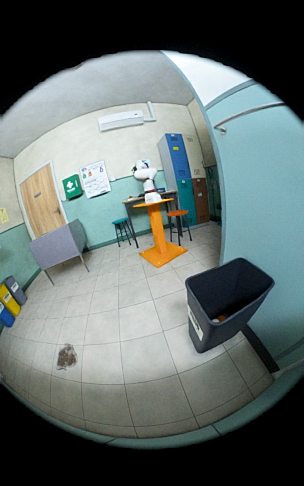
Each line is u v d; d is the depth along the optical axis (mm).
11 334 494
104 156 1594
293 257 186
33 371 259
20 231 1483
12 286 898
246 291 422
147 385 350
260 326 331
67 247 1281
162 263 1330
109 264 1596
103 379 380
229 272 460
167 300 880
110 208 2029
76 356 508
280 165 135
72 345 587
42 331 665
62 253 1278
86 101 685
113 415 156
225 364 346
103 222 2106
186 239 1766
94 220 2051
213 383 275
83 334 686
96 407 188
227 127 226
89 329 729
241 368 279
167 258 1398
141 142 1600
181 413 159
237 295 492
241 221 403
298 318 130
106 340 641
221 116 206
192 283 437
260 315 343
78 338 650
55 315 864
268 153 152
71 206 1832
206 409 142
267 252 301
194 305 360
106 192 1891
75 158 1467
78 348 571
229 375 277
